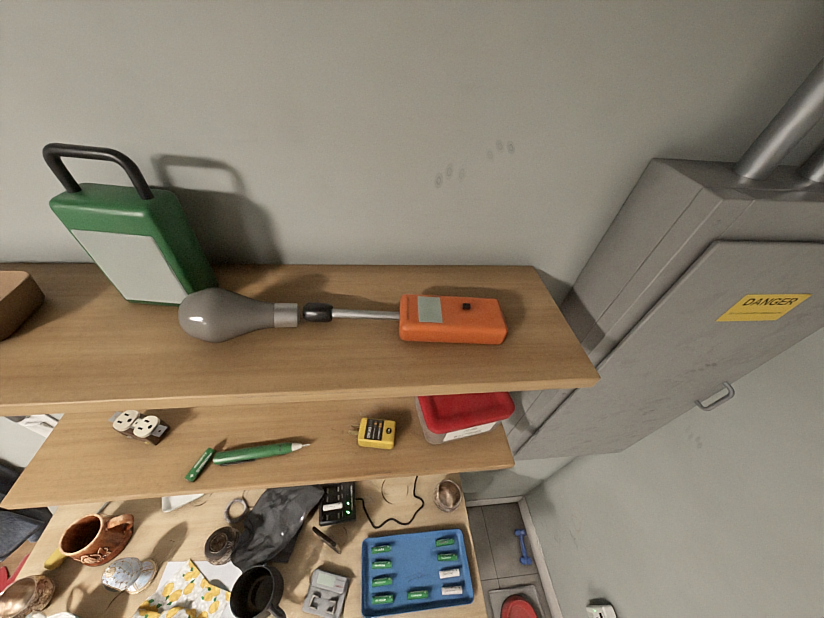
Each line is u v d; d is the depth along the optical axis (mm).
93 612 683
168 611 677
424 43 267
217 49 257
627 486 986
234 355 312
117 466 480
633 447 961
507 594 1438
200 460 483
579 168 363
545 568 1452
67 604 688
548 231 424
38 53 248
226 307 292
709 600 750
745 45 291
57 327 318
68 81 263
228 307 293
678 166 343
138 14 238
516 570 1503
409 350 334
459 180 359
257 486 481
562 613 1338
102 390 275
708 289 367
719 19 275
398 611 718
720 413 720
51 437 501
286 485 492
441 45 269
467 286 418
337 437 539
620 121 329
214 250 394
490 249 436
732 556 700
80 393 272
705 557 757
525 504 1634
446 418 490
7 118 277
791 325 444
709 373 533
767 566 638
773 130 312
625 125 333
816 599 568
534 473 1350
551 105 312
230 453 492
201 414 547
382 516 852
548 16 262
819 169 342
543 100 308
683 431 806
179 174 325
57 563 716
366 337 342
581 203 397
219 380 291
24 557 1052
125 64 258
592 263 458
